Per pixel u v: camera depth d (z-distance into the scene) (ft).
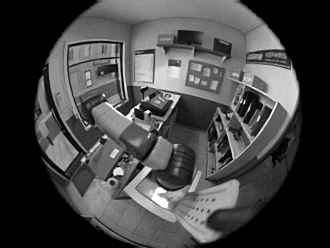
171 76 5.667
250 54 2.103
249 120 2.177
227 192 0.187
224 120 4.177
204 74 4.780
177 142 6.212
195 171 1.070
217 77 4.548
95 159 1.426
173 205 0.612
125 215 1.395
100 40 2.425
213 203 0.208
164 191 0.791
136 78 6.630
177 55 4.665
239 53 2.923
